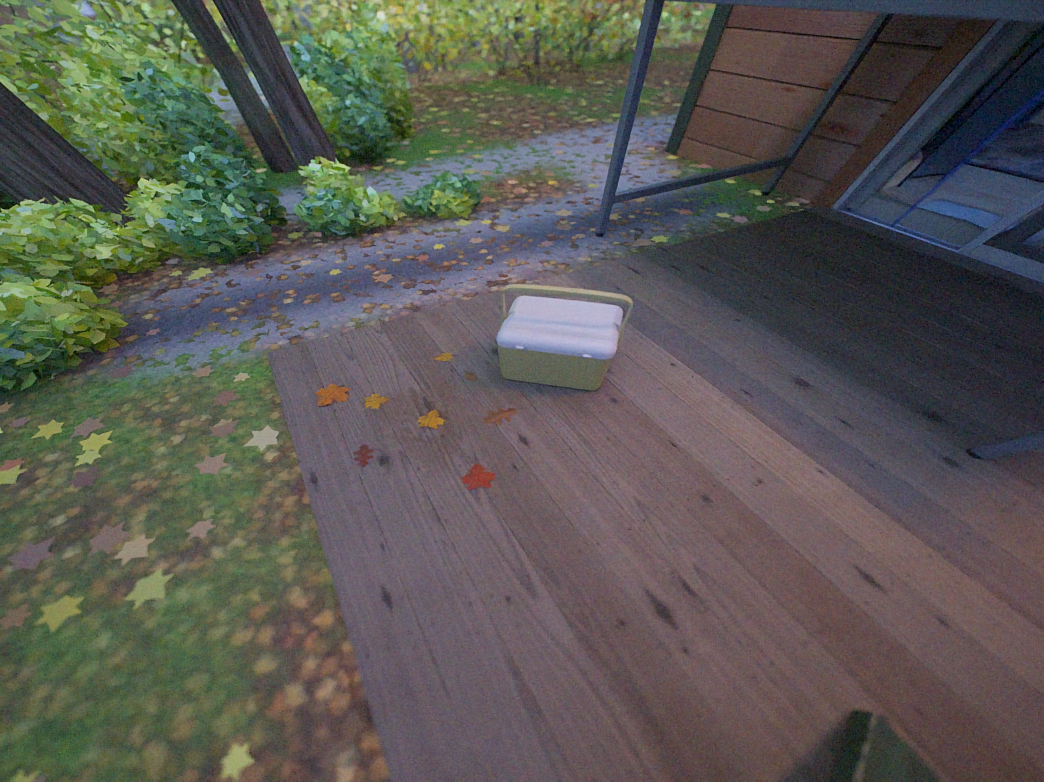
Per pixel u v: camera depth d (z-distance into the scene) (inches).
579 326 36.96
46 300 42.78
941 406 41.30
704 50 77.21
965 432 39.03
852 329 49.97
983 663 26.41
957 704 25.00
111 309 48.99
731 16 70.90
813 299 54.44
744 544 32.02
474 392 43.86
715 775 23.04
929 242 64.38
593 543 32.30
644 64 44.20
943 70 53.06
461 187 70.12
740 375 44.88
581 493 35.34
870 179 67.88
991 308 52.36
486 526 33.44
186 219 54.52
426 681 26.30
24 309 42.05
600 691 25.77
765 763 23.34
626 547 32.03
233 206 59.42
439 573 30.94
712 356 47.09
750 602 29.15
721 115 81.79
